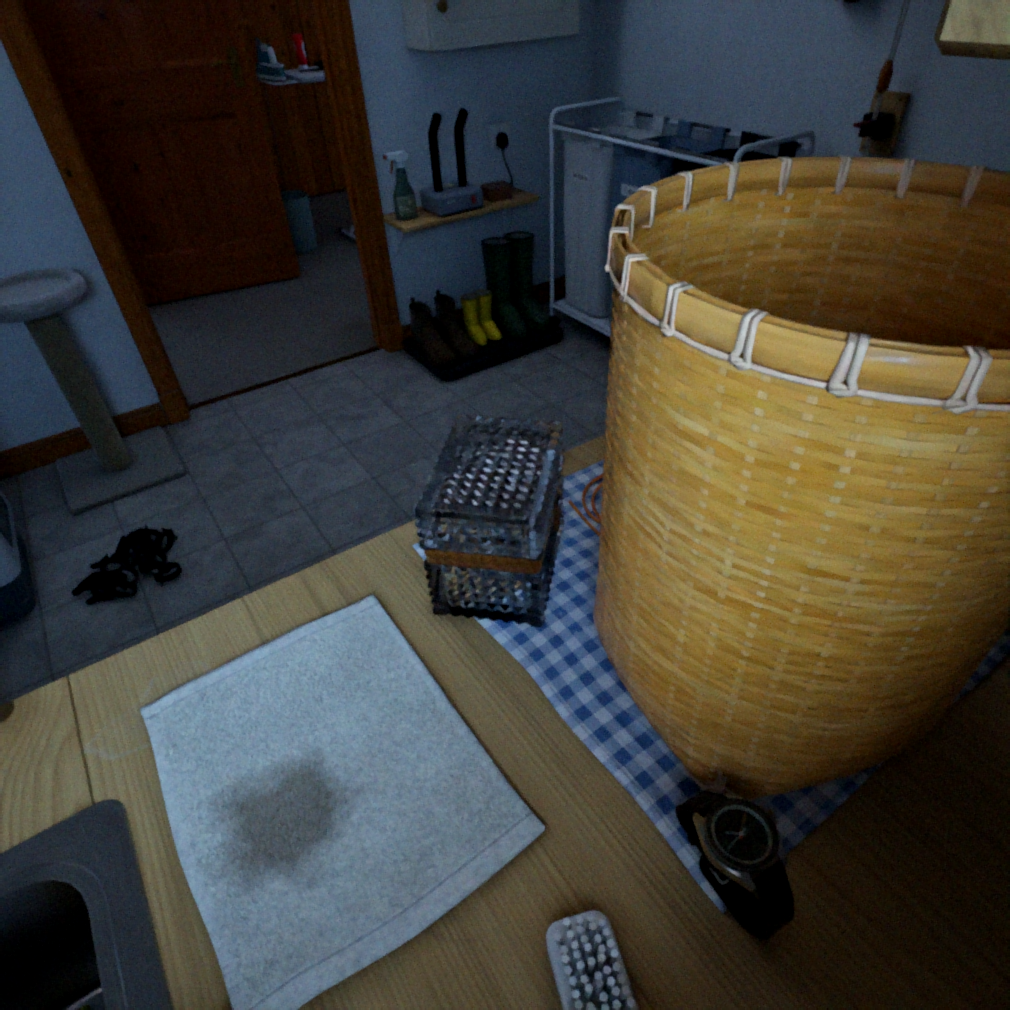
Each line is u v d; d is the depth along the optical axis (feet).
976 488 0.812
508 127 8.738
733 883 1.286
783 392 0.813
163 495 7.187
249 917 1.269
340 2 7.005
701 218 1.336
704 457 0.949
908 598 0.948
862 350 0.724
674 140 8.128
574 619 1.820
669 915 1.260
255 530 6.685
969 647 1.069
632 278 0.941
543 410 8.205
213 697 1.657
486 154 8.877
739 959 1.202
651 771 1.476
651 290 0.896
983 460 0.784
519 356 9.318
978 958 1.189
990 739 1.507
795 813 1.393
